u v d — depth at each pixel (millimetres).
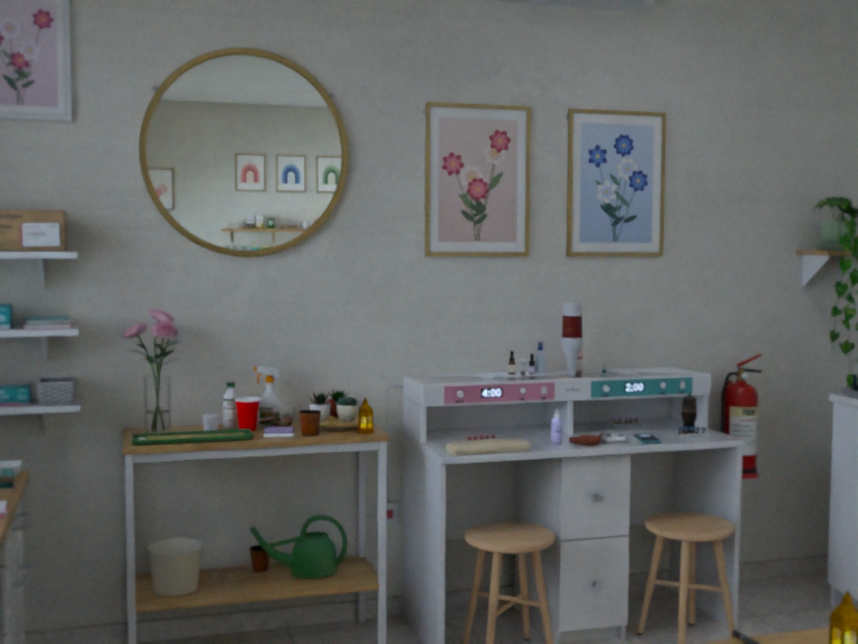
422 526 3782
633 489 4297
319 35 3830
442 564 3587
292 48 3805
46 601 3698
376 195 3936
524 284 4135
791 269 4486
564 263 4178
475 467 4089
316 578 3724
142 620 3799
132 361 3723
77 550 3716
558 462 3724
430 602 3696
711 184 4344
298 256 3867
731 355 4431
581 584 3760
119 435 3728
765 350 4478
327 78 3850
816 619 4063
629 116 4200
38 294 3616
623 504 3786
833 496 4150
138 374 3732
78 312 3658
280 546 3927
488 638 3531
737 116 4356
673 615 4098
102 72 3623
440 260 4027
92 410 3695
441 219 4003
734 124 4354
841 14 4465
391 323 3989
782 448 4539
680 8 4244
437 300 4035
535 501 3941
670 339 4341
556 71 4108
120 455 3735
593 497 3748
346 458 3977
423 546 3773
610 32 4163
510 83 4057
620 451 3731
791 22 4397
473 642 3811
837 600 4196
